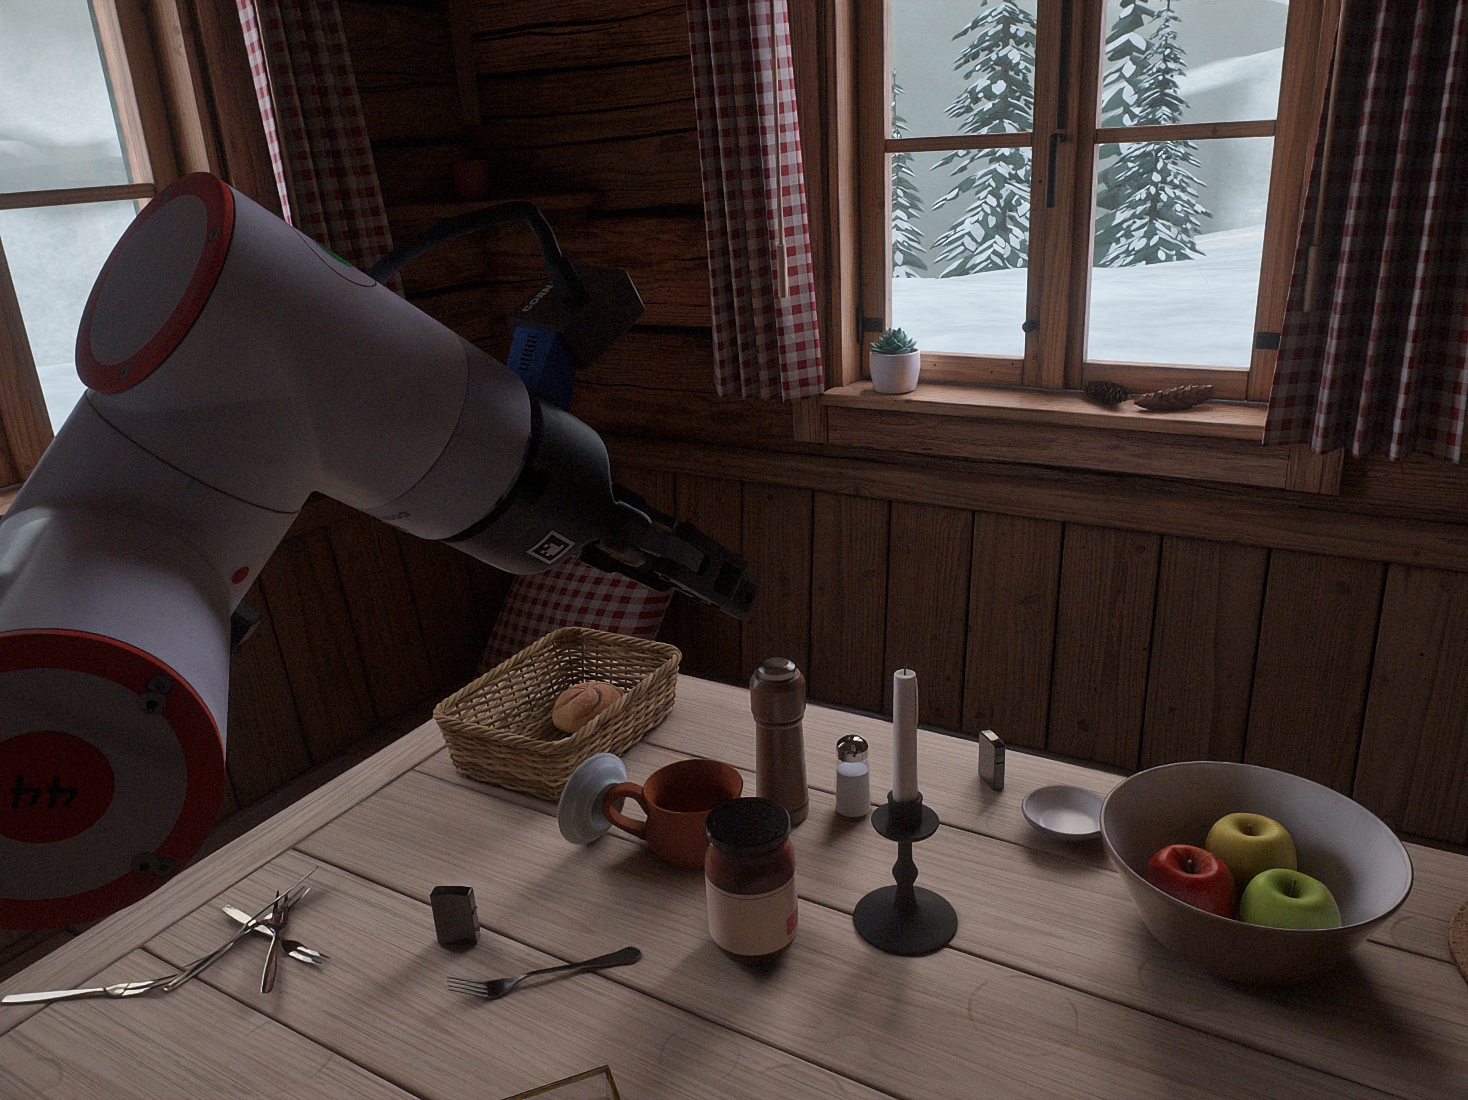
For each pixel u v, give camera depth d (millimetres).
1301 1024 869
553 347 467
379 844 1162
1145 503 1630
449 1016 926
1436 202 1255
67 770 268
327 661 1916
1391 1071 822
